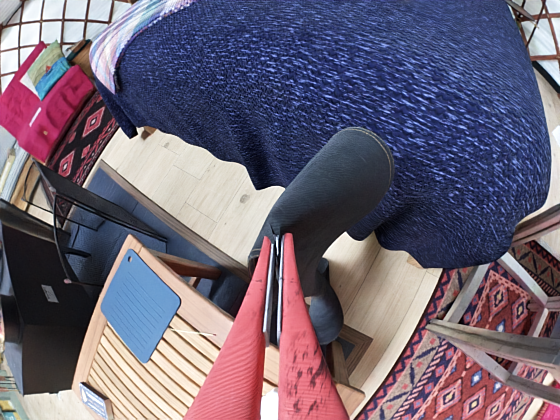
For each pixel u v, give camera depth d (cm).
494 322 60.5
